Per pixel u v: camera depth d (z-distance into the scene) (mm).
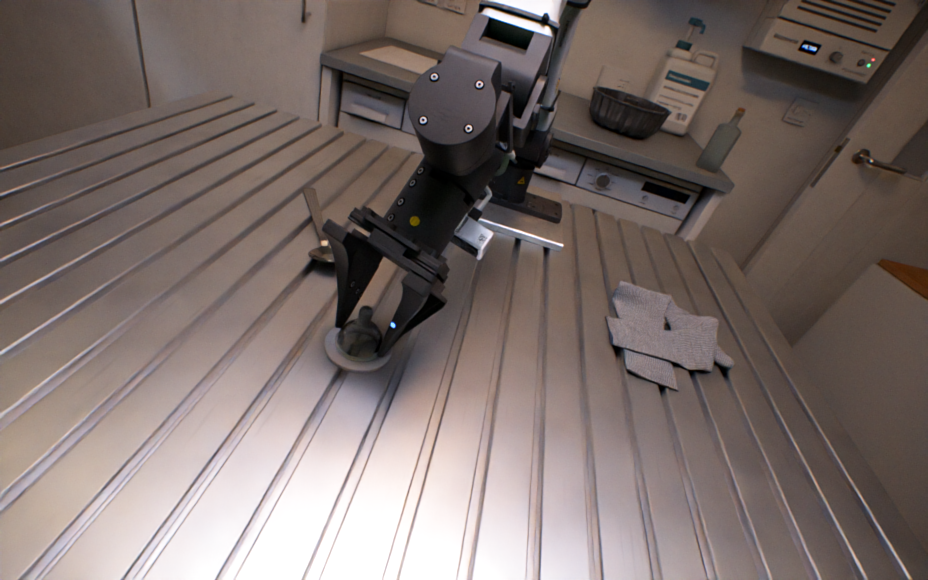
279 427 344
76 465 288
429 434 386
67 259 427
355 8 1503
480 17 364
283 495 305
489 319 514
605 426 427
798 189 1873
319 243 551
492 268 604
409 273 323
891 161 1584
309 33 1351
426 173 355
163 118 726
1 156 531
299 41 1369
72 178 532
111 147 609
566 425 416
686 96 1598
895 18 1399
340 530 296
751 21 1601
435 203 350
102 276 421
